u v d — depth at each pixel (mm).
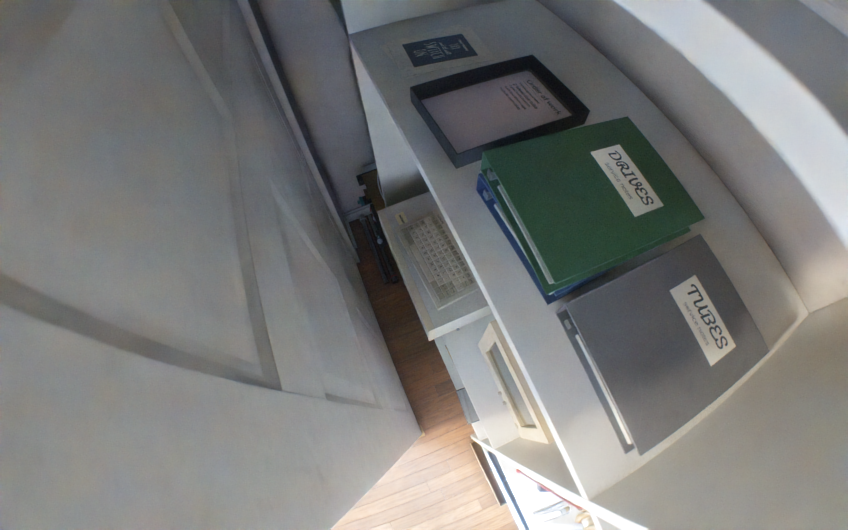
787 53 60
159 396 118
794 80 55
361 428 460
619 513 242
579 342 369
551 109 527
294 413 257
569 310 356
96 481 69
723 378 313
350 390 531
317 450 267
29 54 81
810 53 62
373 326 1460
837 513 85
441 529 1416
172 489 99
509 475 872
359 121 1526
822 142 54
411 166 1111
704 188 464
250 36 727
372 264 2017
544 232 358
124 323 121
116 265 122
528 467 552
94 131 123
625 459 316
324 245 882
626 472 310
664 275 369
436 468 1546
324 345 471
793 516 108
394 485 1513
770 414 227
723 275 366
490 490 1491
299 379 305
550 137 415
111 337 105
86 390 81
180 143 223
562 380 357
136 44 176
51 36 93
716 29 69
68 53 105
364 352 840
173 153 208
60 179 96
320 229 938
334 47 1162
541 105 531
